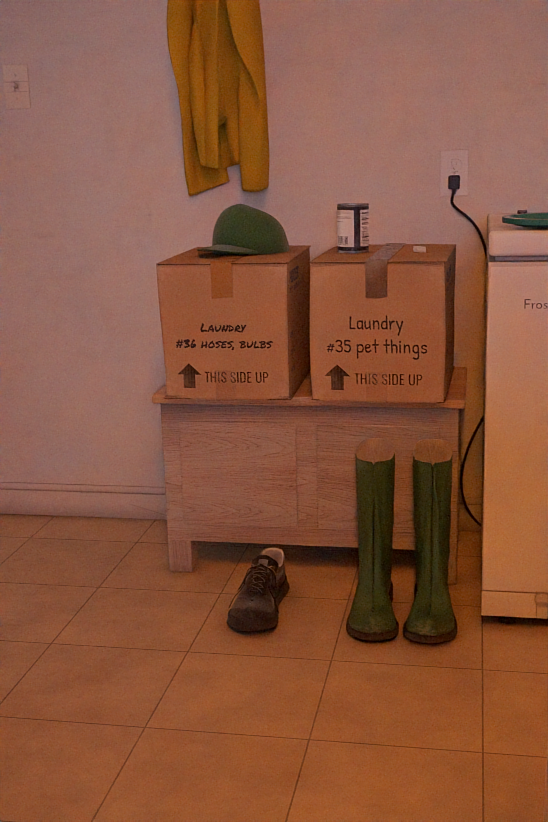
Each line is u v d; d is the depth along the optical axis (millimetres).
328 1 2668
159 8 2747
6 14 2822
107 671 2196
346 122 2731
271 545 2857
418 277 2350
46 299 2994
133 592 2581
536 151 2664
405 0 2635
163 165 2843
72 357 3022
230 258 2506
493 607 2323
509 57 2623
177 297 2462
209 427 2583
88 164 2880
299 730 1955
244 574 2670
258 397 2488
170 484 2642
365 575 2387
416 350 2389
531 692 2065
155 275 2920
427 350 2384
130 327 2969
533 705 2017
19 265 2985
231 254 2584
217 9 2589
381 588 2372
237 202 2831
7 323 3033
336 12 2671
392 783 1786
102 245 2927
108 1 2766
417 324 2374
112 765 1861
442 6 2623
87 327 2992
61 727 1988
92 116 2846
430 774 1808
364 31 2670
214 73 2637
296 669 2181
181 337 2486
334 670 2173
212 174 2811
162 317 2481
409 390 2414
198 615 2445
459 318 2798
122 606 2504
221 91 2632
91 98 2835
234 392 2494
